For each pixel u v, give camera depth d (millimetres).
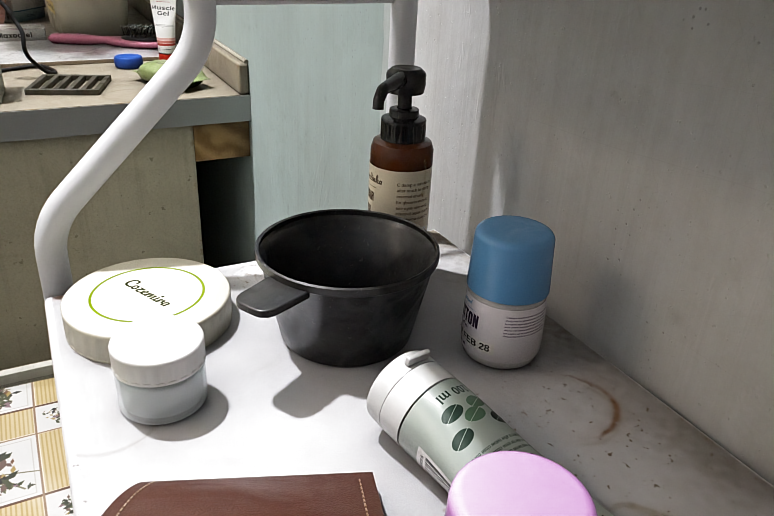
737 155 324
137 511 230
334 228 438
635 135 377
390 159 430
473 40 495
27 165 922
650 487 314
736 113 321
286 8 817
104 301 401
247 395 360
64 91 953
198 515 224
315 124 797
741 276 333
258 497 249
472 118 513
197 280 429
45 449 386
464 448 288
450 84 532
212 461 316
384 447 330
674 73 348
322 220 435
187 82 424
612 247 407
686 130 347
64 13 1297
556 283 459
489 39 479
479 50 491
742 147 321
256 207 1083
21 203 939
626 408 365
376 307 359
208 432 333
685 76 342
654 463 328
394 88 400
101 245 1014
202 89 1021
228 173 1207
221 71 1070
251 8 936
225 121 1007
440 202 576
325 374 379
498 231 367
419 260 415
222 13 1068
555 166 440
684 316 368
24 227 954
